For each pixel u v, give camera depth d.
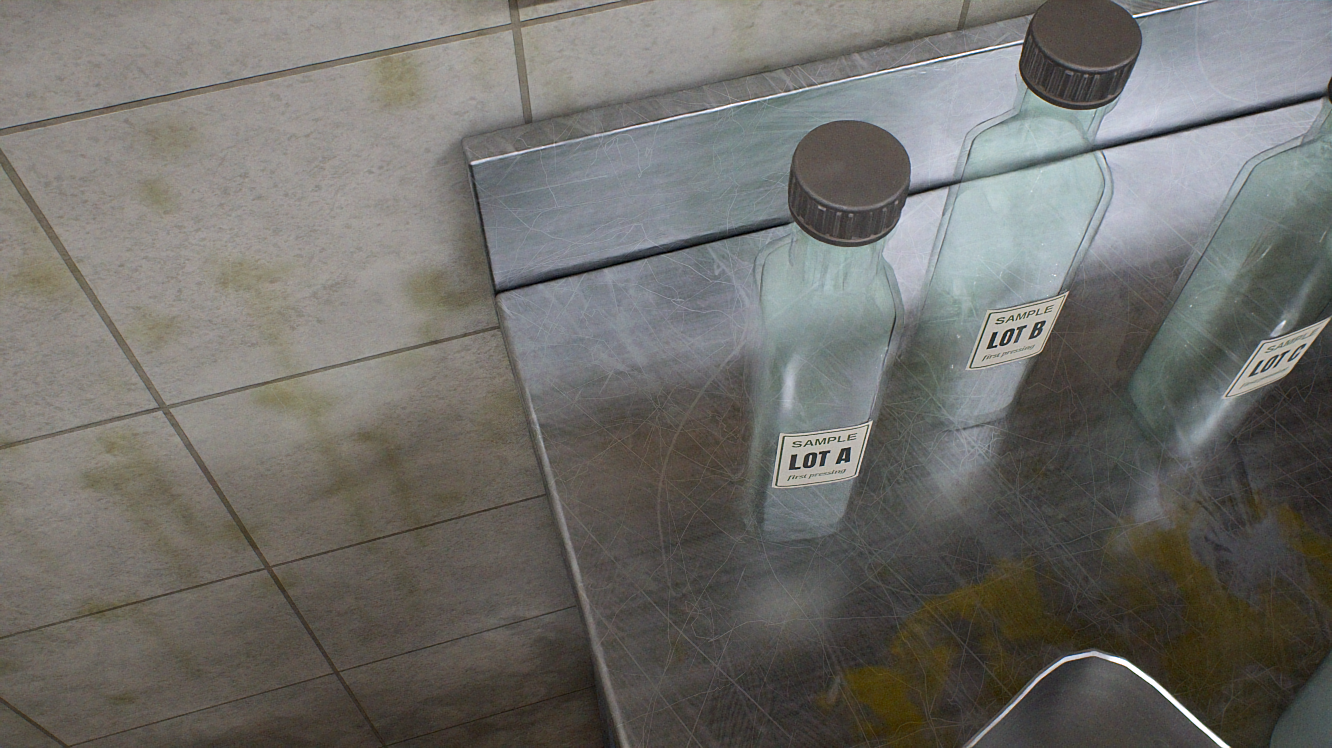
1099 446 0.570
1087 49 0.401
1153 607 0.530
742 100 0.556
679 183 0.587
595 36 0.526
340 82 0.506
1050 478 0.561
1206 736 0.367
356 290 0.615
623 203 0.587
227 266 0.575
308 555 0.820
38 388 0.606
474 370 0.701
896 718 0.506
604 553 0.542
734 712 0.507
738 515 0.551
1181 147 0.661
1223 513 0.553
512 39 0.514
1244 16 0.607
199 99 0.493
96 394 0.623
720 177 0.592
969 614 0.528
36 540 0.714
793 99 0.562
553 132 0.546
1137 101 0.638
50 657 0.832
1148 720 0.384
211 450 0.691
